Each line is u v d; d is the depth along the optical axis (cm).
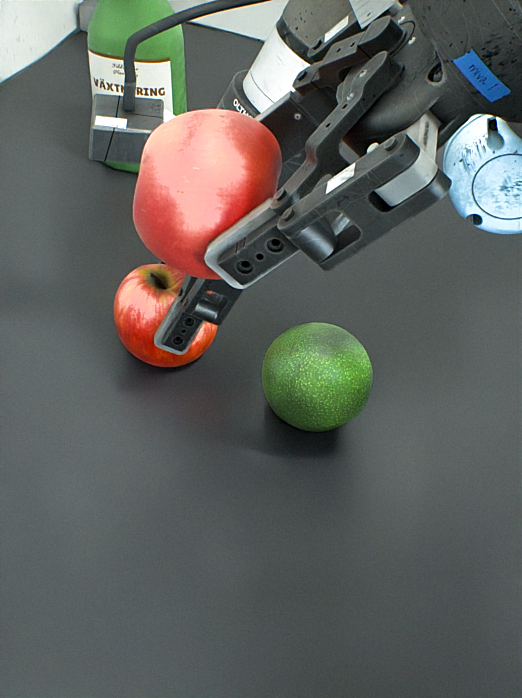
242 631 74.1
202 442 85.6
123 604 75.6
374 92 49.7
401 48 51.3
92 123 80.0
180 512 81.0
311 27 76.2
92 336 93.8
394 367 91.3
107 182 109.0
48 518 80.6
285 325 94.8
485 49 46.6
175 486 82.6
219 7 78.4
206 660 72.6
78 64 124.3
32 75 122.6
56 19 126.2
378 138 50.1
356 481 83.0
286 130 57.9
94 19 103.2
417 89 48.1
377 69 49.5
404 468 83.9
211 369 91.1
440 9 46.8
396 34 51.7
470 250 101.8
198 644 73.4
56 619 74.8
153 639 73.7
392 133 48.8
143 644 73.4
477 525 80.2
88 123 116.1
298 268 100.0
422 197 46.9
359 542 79.1
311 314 95.7
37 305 96.5
